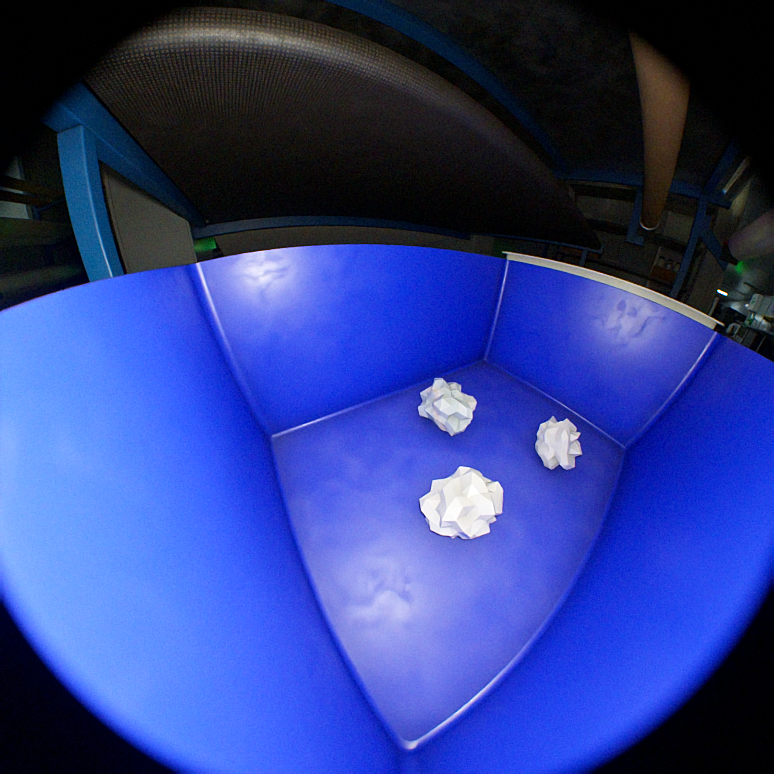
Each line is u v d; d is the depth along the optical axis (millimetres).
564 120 352
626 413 282
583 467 271
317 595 158
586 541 180
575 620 97
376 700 83
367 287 297
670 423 180
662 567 65
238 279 204
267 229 886
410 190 511
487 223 894
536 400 420
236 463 155
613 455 282
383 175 395
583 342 335
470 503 188
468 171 325
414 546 204
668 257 1022
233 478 136
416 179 413
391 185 472
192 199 338
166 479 66
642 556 91
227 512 105
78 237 75
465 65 237
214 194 355
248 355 253
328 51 67
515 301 443
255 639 57
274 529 165
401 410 392
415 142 235
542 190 325
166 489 63
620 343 273
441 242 1725
